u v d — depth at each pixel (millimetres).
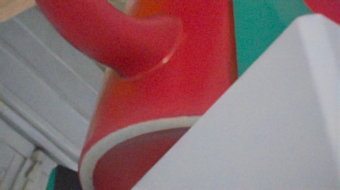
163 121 125
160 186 69
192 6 138
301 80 55
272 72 59
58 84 2051
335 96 52
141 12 150
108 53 129
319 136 50
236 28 111
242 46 106
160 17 134
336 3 134
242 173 57
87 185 156
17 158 1919
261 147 56
